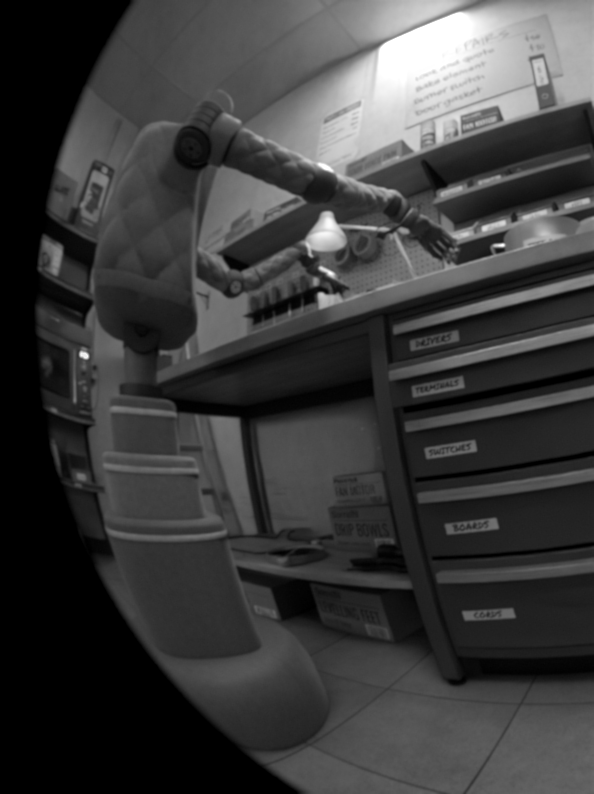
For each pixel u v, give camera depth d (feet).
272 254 6.141
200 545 1.527
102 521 2.807
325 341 3.010
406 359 2.868
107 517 0.951
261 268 3.845
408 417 2.775
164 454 1.660
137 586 0.895
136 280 1.543
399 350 2.884
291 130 6.807
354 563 3.260
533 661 2.474
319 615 3.523
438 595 2.513
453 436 2.705
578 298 2.774
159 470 1.515
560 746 1.540
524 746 1.548
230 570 1.680
